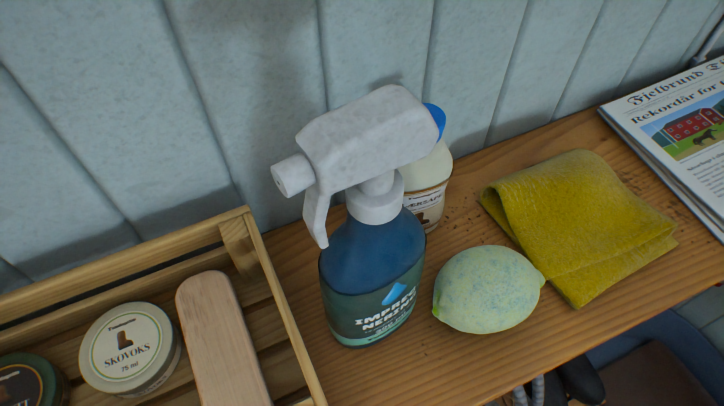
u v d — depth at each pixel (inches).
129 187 14.60
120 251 15.13
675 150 20.45
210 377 14.50
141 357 15.30
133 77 11.85
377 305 13.70
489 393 15.86
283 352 16.45
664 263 18.36
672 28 20.83
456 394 15.86
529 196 18.89
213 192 16.40
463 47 16.10
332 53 13.92
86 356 15.36
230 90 13.40
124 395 15.23
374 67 15.07
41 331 16.17
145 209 15.63
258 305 17.77
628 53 20.89
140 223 16.05
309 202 9.87
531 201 18.91
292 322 13.70
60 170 13.06
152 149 13.84
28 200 13.38
